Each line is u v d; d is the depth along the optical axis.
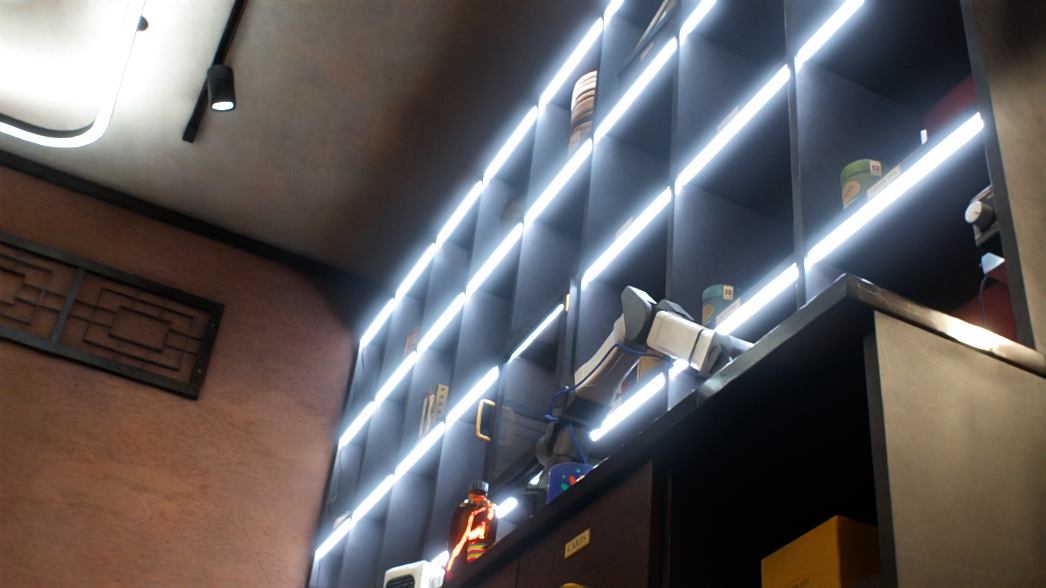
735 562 1.404
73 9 3.597
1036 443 1.173
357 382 4.336
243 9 3.505
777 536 1.452
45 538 3.625
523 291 2.938
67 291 4.052
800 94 1.932
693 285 2.141
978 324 1.755
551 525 1.644
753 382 1.292
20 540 3.590
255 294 4.378
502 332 3.322
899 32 1.922
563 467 1.768
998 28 1.557
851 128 1.950
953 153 1.538
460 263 3.860
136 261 4.226
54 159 4.191
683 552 1.377
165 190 4.274
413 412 3.503
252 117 3.914
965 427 1.136
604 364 1.884
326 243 4.441
